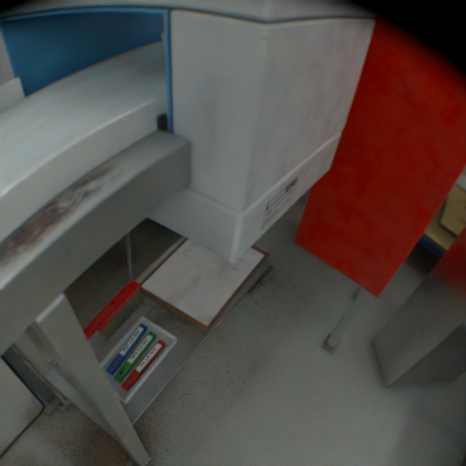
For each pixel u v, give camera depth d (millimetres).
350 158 582
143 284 984
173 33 197
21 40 283
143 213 329
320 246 842
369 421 1107
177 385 1147
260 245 1338
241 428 1102
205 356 1179
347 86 329
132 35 400
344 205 691
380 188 592
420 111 395
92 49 377
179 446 1084
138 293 964
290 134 310
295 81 238
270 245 1339
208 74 223
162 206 423
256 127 252
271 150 304
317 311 1240
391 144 493
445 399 1132
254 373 1160
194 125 284
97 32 353
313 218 783
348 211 697
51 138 303
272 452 1077
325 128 373
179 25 187
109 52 403
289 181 401
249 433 1097
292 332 1211
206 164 321
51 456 1070
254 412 1118
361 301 911
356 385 1148
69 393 893
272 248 1334
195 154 317
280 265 1306
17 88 334
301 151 365
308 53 215
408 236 635
